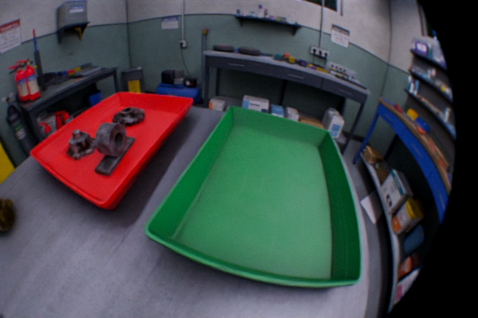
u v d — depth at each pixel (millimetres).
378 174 934
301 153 307
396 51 691
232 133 370
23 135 1110
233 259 151
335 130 1477
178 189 198
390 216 523
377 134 1369
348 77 1210
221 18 1844
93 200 168
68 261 126
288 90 2014
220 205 217
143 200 226
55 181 235
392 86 962
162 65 2563
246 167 279
